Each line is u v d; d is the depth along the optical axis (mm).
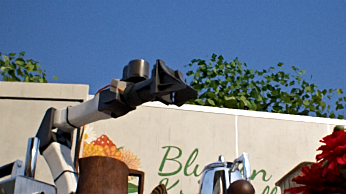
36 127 5037
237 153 5540
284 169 5574
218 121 5647
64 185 1573
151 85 1496
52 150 1654
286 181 1632
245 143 5606
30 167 1248
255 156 5568
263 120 5760
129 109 1613
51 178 4845
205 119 5625
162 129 5481
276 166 5570
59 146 1665
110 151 5272
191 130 5542
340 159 875
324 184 943
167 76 1485
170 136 5467
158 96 1474
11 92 5171
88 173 1339
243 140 5615
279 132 5740
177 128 5519
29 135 4999
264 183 5465
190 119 5590
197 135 5532
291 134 5760
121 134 5369
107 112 1624
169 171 5312
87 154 5213
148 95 1525
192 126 5562
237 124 5677
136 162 5280
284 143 5698
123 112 1610
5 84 5202
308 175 954
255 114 5766
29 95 5173
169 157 5372
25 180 1204
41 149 1682
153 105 5566
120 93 1573
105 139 5312
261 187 5440
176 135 5485
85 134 5292
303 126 5830
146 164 5293
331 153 892
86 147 5239
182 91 1510
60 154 1642
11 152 4917
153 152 5359
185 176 5324
